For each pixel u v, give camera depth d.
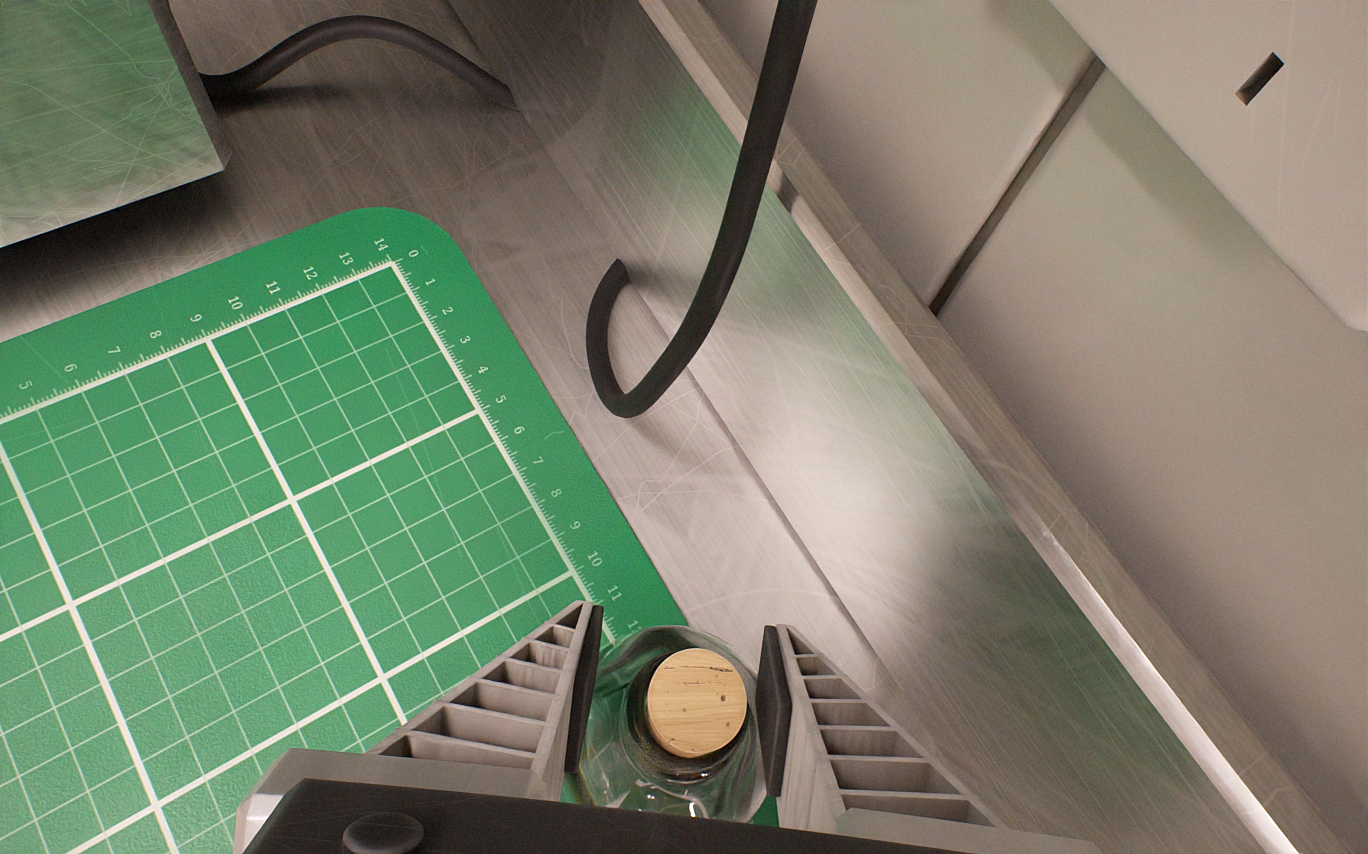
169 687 0.257
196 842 0.245
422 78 0.335
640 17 0.233
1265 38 0.127
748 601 0.283
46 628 0.259
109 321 0.290
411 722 0.135
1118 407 0.192
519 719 0.140
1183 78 0.138
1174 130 0.142
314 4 0.340
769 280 0.235
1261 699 0.196
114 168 0.277
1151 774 0.194
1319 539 0.168
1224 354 0.167
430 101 0.332
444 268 0.308
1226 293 0.162
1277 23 0.125
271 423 0.284
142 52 0.253
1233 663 0.198
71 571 0.265
